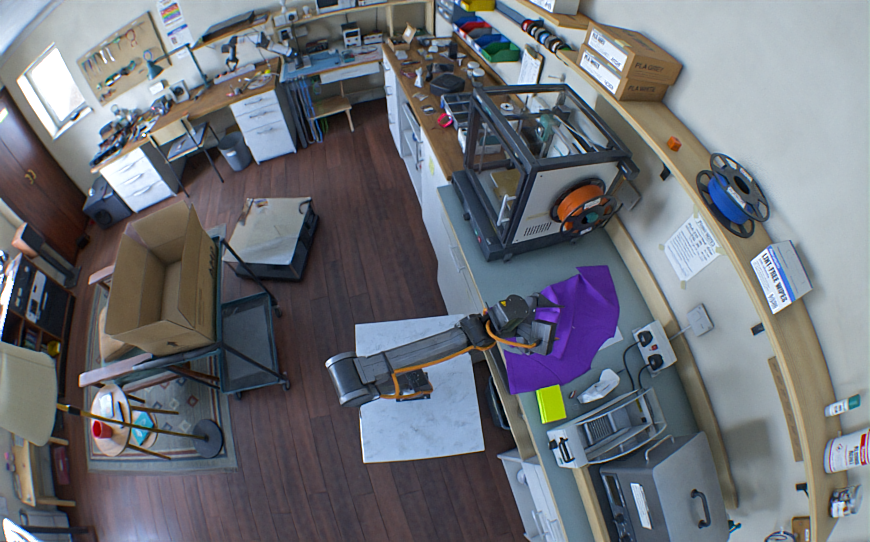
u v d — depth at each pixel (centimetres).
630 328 100.8
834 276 32.9
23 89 94.0
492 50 142.9
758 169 50.0
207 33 167.1
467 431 86.4
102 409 109.3
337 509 144.1
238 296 203.1
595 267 111.8
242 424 163.4
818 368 34.9
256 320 177.3
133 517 118.7
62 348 161.0
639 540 52.4
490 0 134.8
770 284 42.3
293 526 136.9
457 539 137.6
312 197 243.7
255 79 209.0
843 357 29.8
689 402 86.6
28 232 134.3
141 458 141.8
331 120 292.2
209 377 164.5
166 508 128.8
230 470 148.9
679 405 86.7
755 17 31.5
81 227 229.0
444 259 161.2
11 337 107.2
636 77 63.9
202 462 148.4
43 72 108.1
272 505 141.8
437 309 201.2
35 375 44.6
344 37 218.1
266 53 225.8
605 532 63.9
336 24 226.3
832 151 27.1
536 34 106.8
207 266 117.3
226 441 156.8
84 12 93.9
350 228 229.3
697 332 82.2
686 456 49.8
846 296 29.5
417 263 216.2
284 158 267.0
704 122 62.2
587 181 83.1
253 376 161.6
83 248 224.1
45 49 87.4
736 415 66.3
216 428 158.3
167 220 108.2
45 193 165.7
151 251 114.8
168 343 98.6
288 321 195.7
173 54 182.4
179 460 146.5
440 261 173.0
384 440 84.9
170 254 121.8
